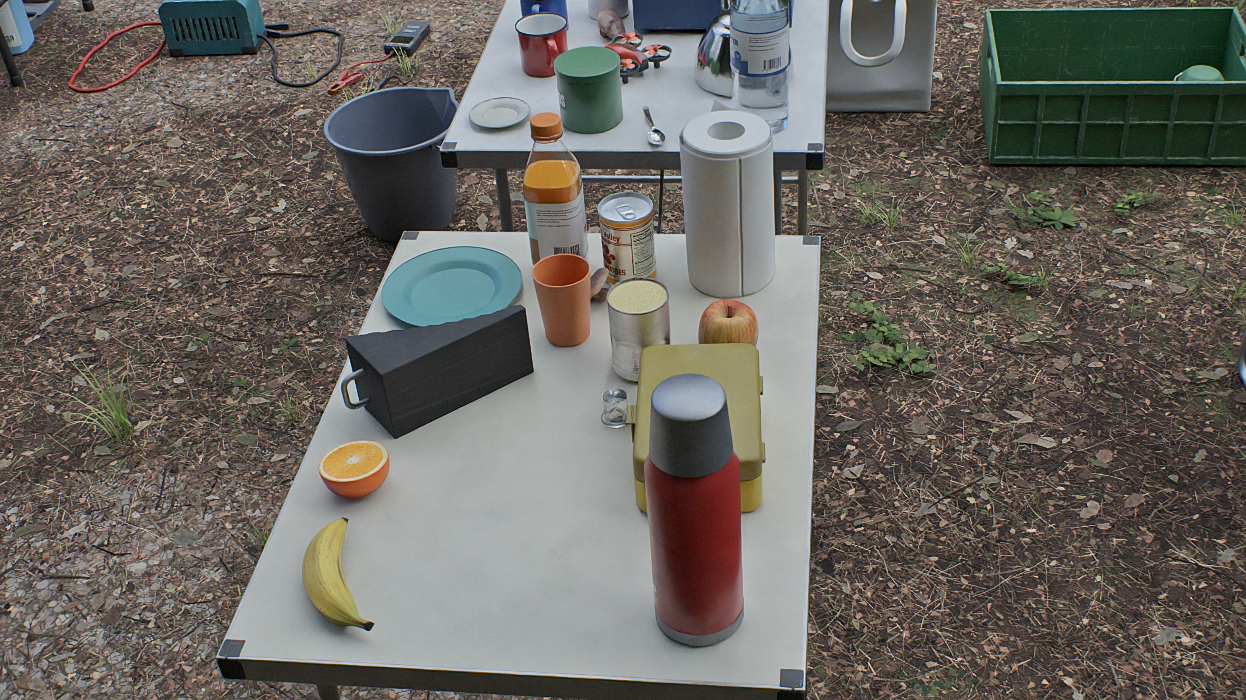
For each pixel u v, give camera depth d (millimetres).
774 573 1537
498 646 1483
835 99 3711
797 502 1619
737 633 1475
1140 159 3417
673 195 3473
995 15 3652
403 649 1488
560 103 2307
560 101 2304
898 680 2289
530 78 2474
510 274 1985
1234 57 3539
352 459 1665
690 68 2463
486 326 1751
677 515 1355
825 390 2863
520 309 1772
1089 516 2543
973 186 3414
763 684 1422
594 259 2027
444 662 1471
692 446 1310
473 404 1793
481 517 1634
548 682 1454
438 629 1507
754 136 1825
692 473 1327
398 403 1725
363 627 1489
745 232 1871
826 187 3456
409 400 1733
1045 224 3260
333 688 1602
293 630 1519
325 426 1779
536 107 2391
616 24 2555
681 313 1913
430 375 1734
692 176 1843
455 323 1759
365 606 1539
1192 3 4064
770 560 1552
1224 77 3626
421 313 1932
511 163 2299
